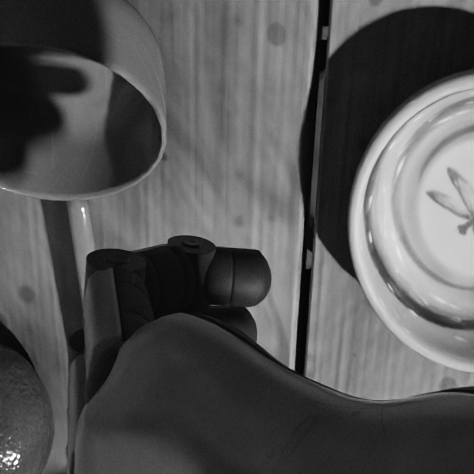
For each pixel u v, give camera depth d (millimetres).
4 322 369
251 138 301
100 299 172
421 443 114
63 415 383
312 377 338
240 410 129
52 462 398
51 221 340
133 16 255
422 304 296
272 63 287
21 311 364
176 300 203
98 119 311
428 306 296
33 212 340
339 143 293
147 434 133
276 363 138
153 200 323
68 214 308
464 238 286
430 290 296
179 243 213
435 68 274
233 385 132
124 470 137
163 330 142
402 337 291
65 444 391
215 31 288
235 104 297
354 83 283
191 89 299
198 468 128
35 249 348
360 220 279
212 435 128
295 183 303
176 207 321
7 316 367
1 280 360
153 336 142
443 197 282
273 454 123
